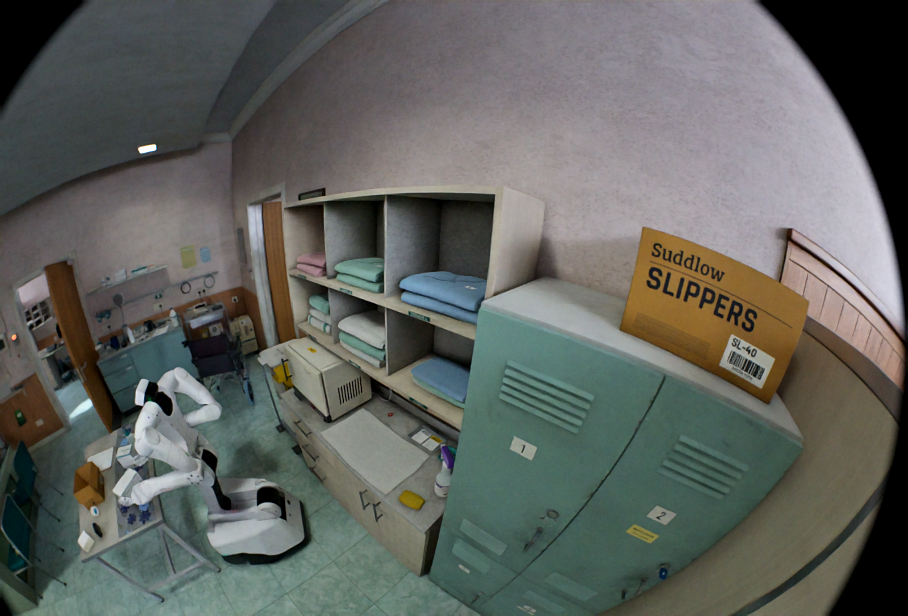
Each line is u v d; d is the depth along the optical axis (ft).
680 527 0.995
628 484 1.244
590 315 1.598
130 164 4.875
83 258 4.658
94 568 1.880
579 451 1.439
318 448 4.823
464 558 2.870
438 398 3.168
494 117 2.247
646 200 1.665
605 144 1.686
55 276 2.908
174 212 7.439
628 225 1.881
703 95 0.740
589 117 1.647
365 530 5.412
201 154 7.187
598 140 1.711
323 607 3.655
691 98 0.852
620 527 1.332
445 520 2.804
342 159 4.006
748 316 0.735
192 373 9.186
